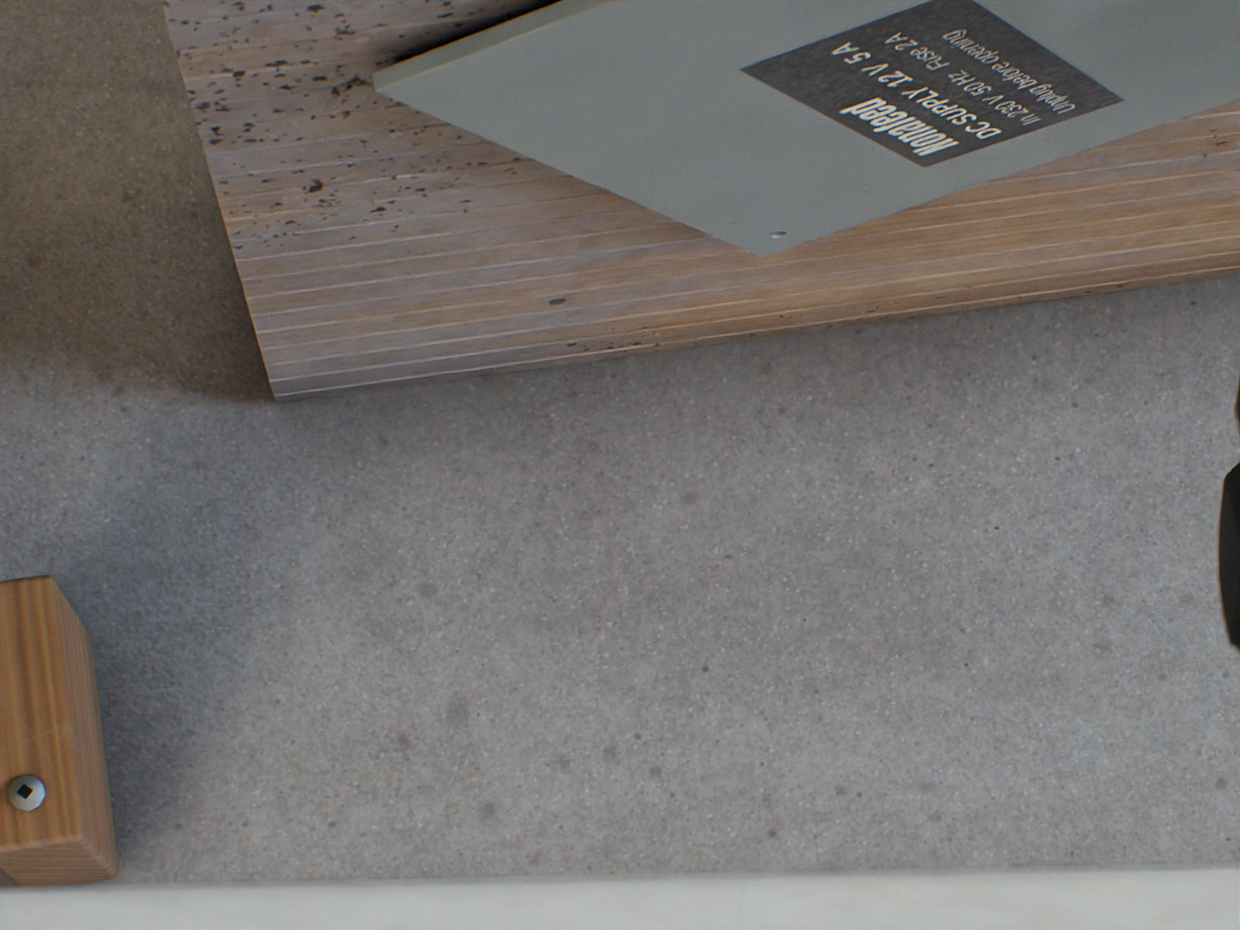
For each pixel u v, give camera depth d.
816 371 0.787
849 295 0.761
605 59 0.573
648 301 0.739
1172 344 0.797
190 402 0.770
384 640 0.760
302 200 0.636
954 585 0.777
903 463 0.783
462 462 0.773
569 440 0.777
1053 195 0.714
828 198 0.668
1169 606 0.781
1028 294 0.786
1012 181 0.699
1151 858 0.766
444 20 0.562
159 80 0.788
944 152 0.651
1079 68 0.618
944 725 0.769
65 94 0.784
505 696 0.760
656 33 0.565
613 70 0.578
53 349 0.769
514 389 0.778
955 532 0.780
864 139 0.636
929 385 0.789
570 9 0.552
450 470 0.772
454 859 0.750
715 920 0.118
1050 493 0.785
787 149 0.634
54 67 0.786
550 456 0.775
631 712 0.762
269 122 0.594
